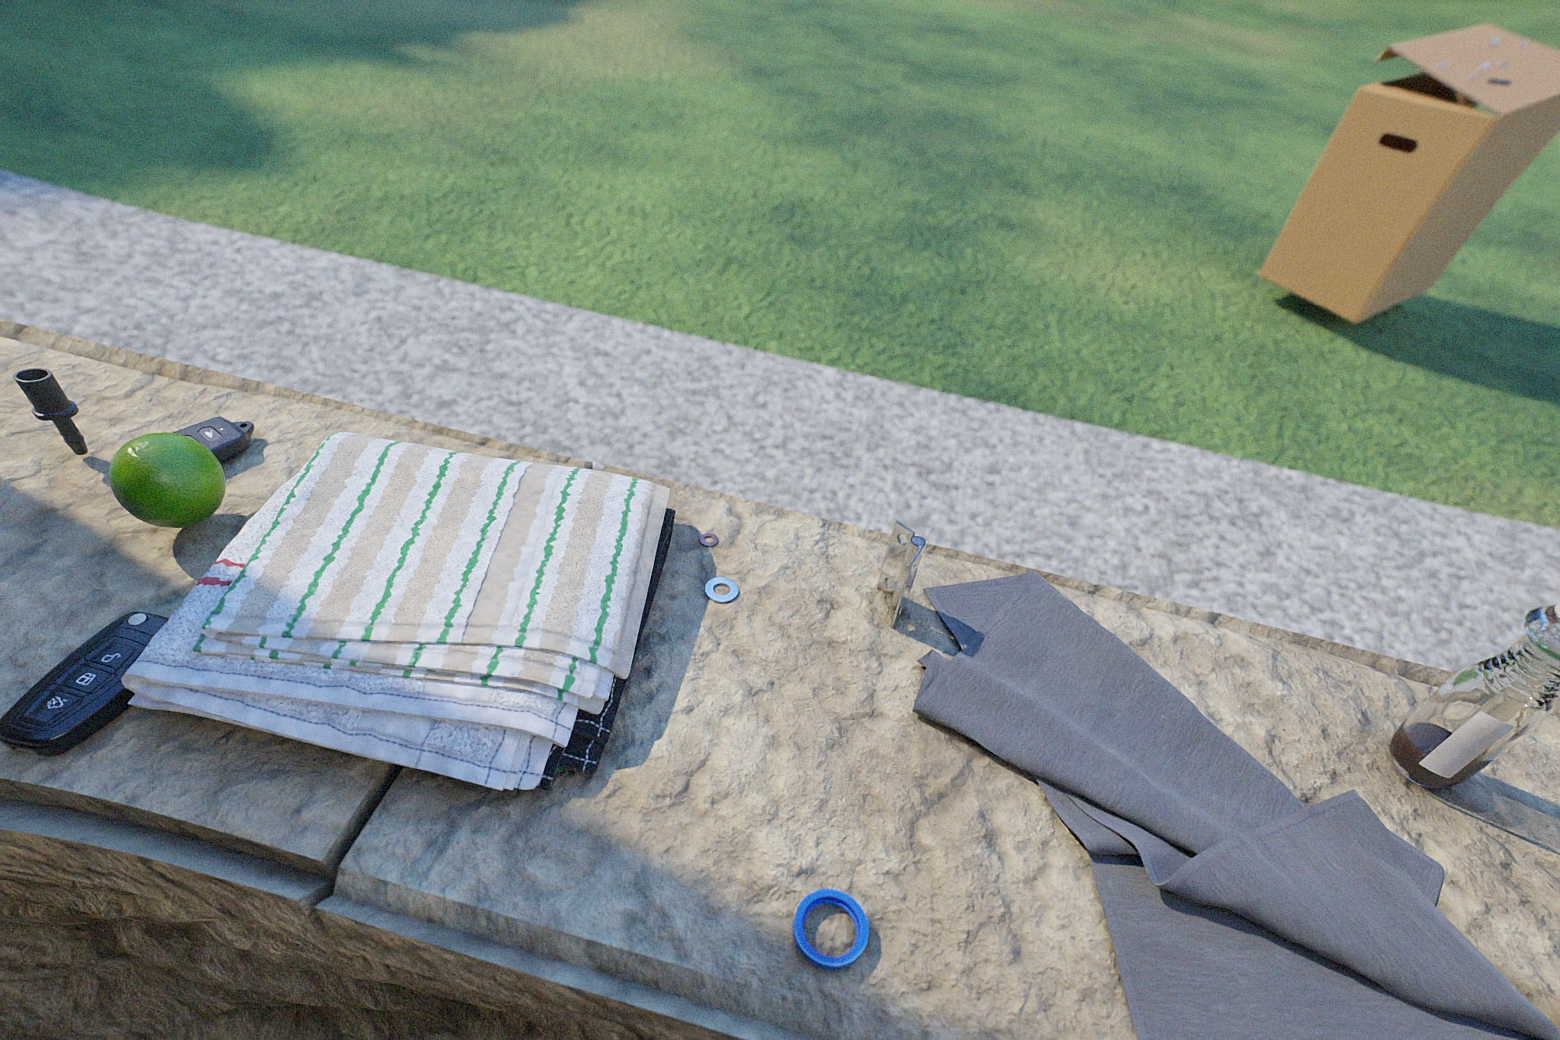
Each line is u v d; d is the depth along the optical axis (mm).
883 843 402
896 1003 352
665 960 353
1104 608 535
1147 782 427
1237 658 518
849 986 355
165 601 453
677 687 452
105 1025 588
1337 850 417
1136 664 488
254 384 600
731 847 392
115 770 384
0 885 454
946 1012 352
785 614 499
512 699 394
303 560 428
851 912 372
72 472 515
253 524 448
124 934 505
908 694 467
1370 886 403
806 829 402
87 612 443
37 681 412
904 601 496
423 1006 500
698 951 357
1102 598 549
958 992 358
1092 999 362
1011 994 360
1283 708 494
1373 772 468
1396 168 2160
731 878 381
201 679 383
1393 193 2181
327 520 450
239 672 387
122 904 459
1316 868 408
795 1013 348
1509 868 436
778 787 416
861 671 475
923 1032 345
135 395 573
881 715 455
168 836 381
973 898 388
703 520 551
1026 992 361
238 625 394
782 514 569
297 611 405
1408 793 461
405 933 350
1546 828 457
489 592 423
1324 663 524
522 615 415
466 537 449
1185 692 493
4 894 459
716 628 485
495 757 385
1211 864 395
